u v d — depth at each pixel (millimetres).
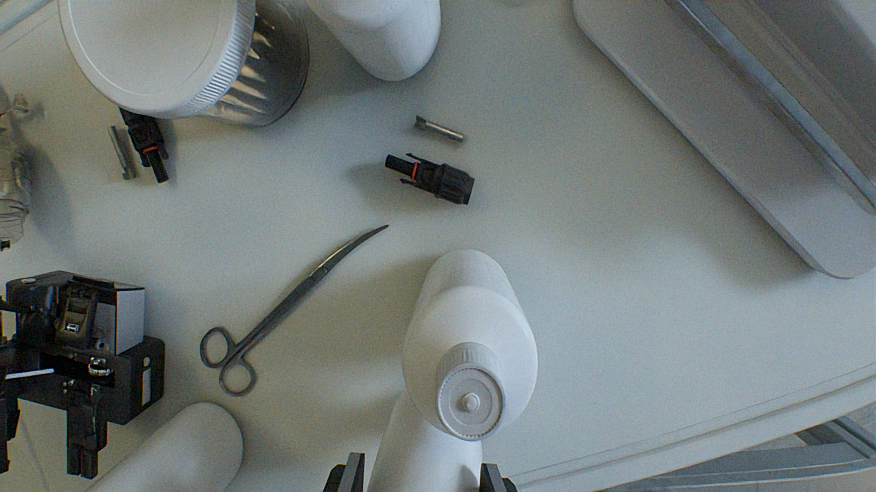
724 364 264
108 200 301
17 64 297
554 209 265
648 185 257
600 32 235
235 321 300
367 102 271
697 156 251
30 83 297
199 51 179
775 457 471
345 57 269
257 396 305
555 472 288
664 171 255
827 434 502
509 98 260
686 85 231
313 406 301
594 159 259
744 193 240
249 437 310
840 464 440
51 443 333
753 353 261
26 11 290
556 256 268
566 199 264
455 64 262
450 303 172
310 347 296
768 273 255
